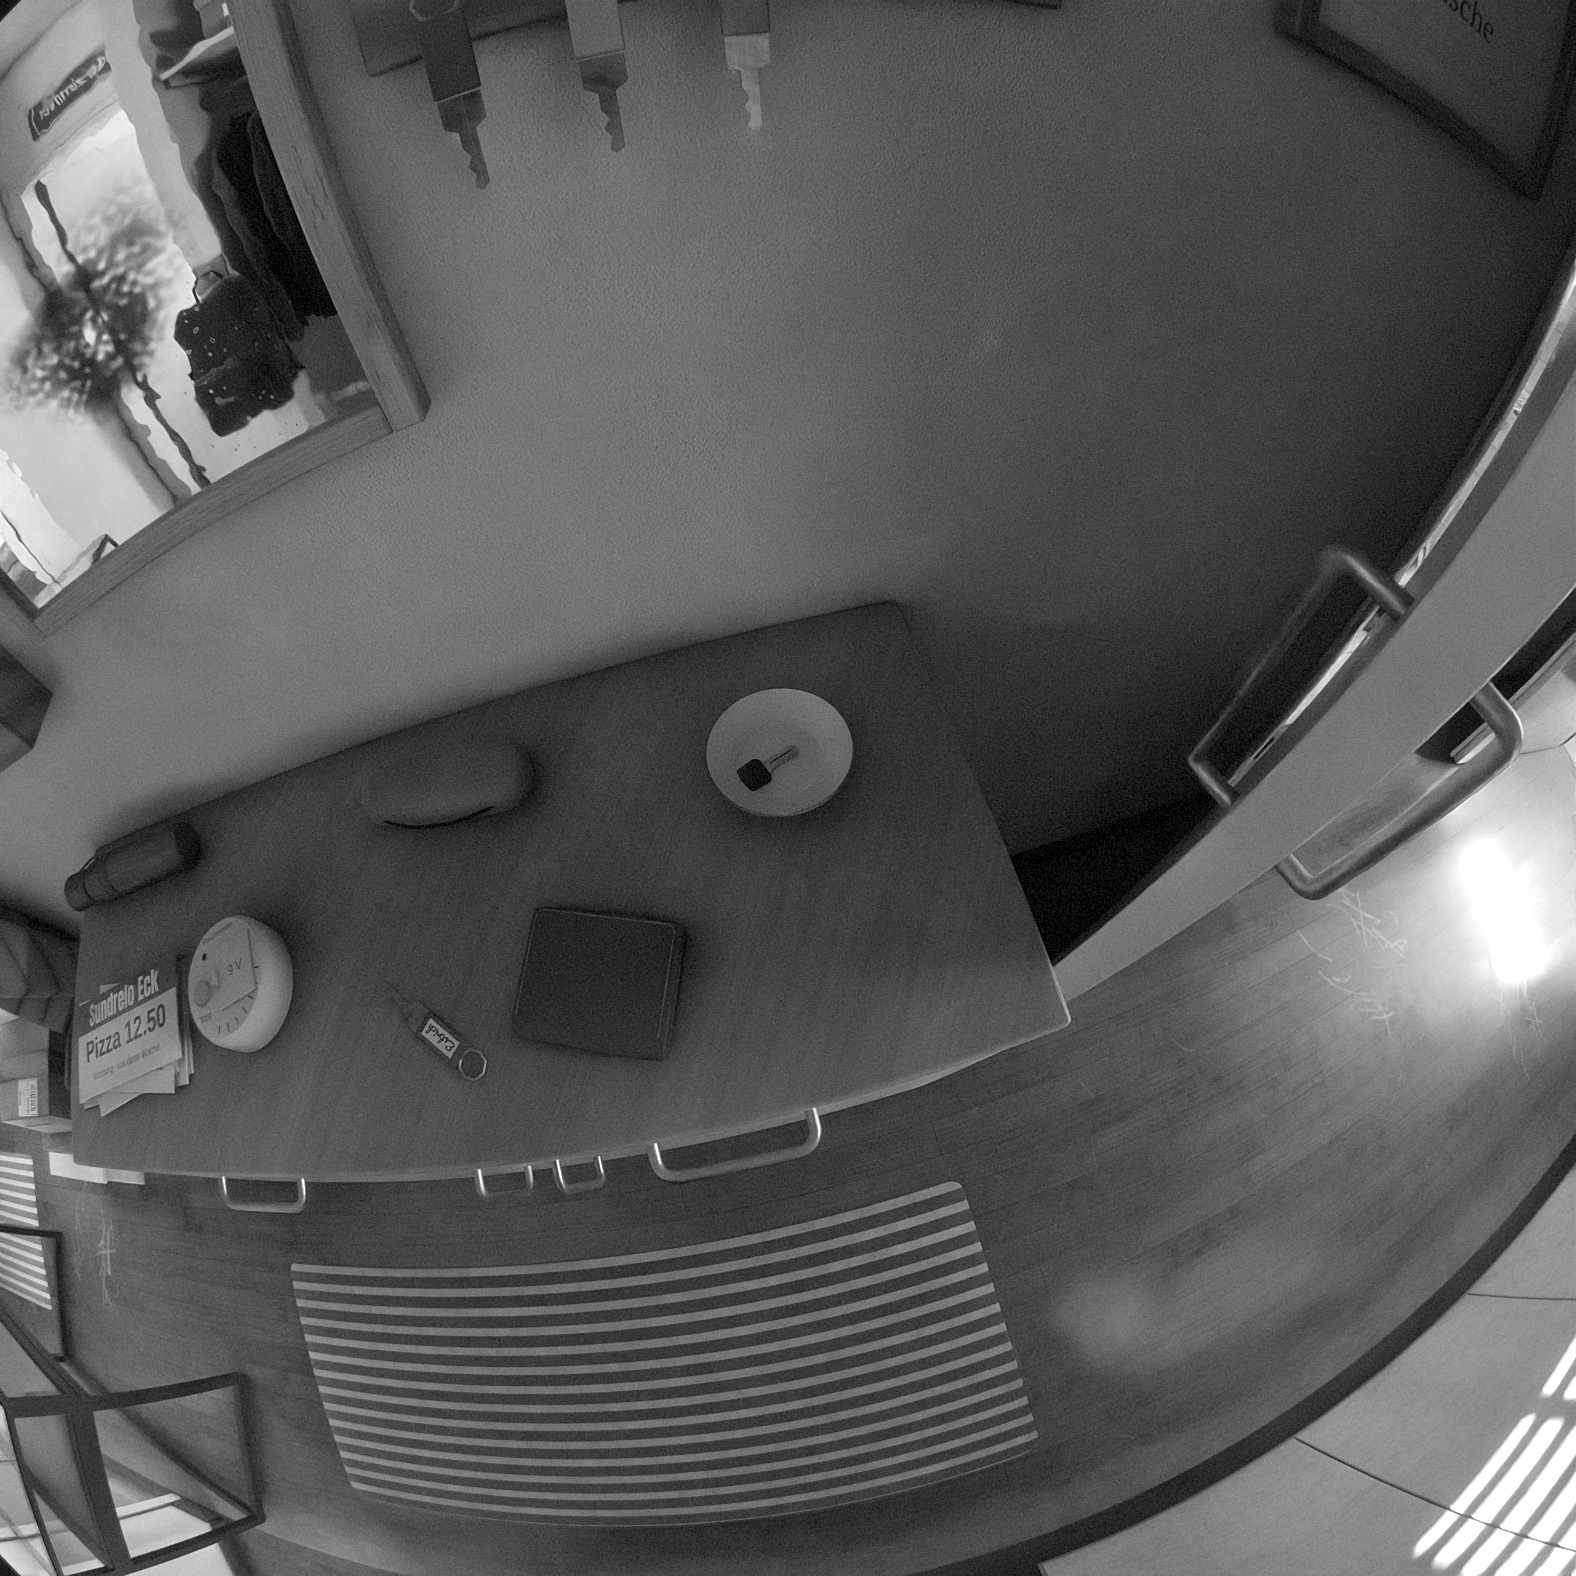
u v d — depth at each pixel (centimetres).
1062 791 110.7
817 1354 93.9
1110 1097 114.6
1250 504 56.5
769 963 43.9
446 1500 71.4
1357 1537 29.3
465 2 11.7
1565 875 122.1
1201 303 35.4
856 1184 110.4
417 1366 88.4
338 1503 64.9
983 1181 109.1
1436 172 20.5
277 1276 94.5
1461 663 16.2
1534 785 138.1
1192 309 35.9
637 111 20.5
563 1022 40.5
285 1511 58.9
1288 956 124.1
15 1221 79.1
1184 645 78.5
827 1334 95.9
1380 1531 27.2
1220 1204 101.1
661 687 54.9
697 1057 41.0
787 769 49.8
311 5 8.6
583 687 55.4
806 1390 90.2
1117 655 76.6
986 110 22.9
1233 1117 109.4
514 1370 90.5
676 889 46.6
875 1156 112.8
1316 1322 83.4
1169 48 18.0
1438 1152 95.6
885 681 54.2
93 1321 72.2
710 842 48.2
